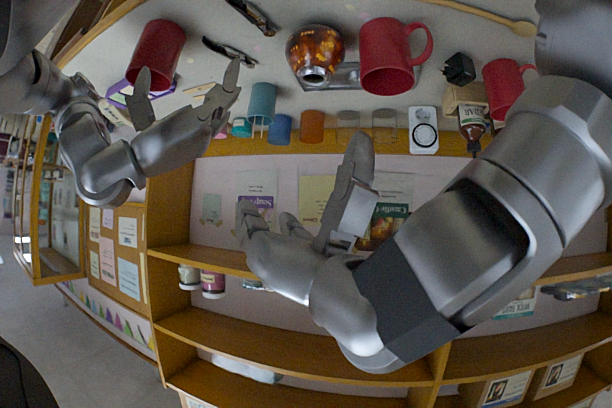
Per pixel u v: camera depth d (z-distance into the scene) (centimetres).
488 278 6.0
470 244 6.8
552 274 40.7
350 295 10.0
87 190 14.2
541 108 5.8
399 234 9.1
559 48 5.5
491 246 6.4
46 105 12.1
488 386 41.4
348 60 38.5
